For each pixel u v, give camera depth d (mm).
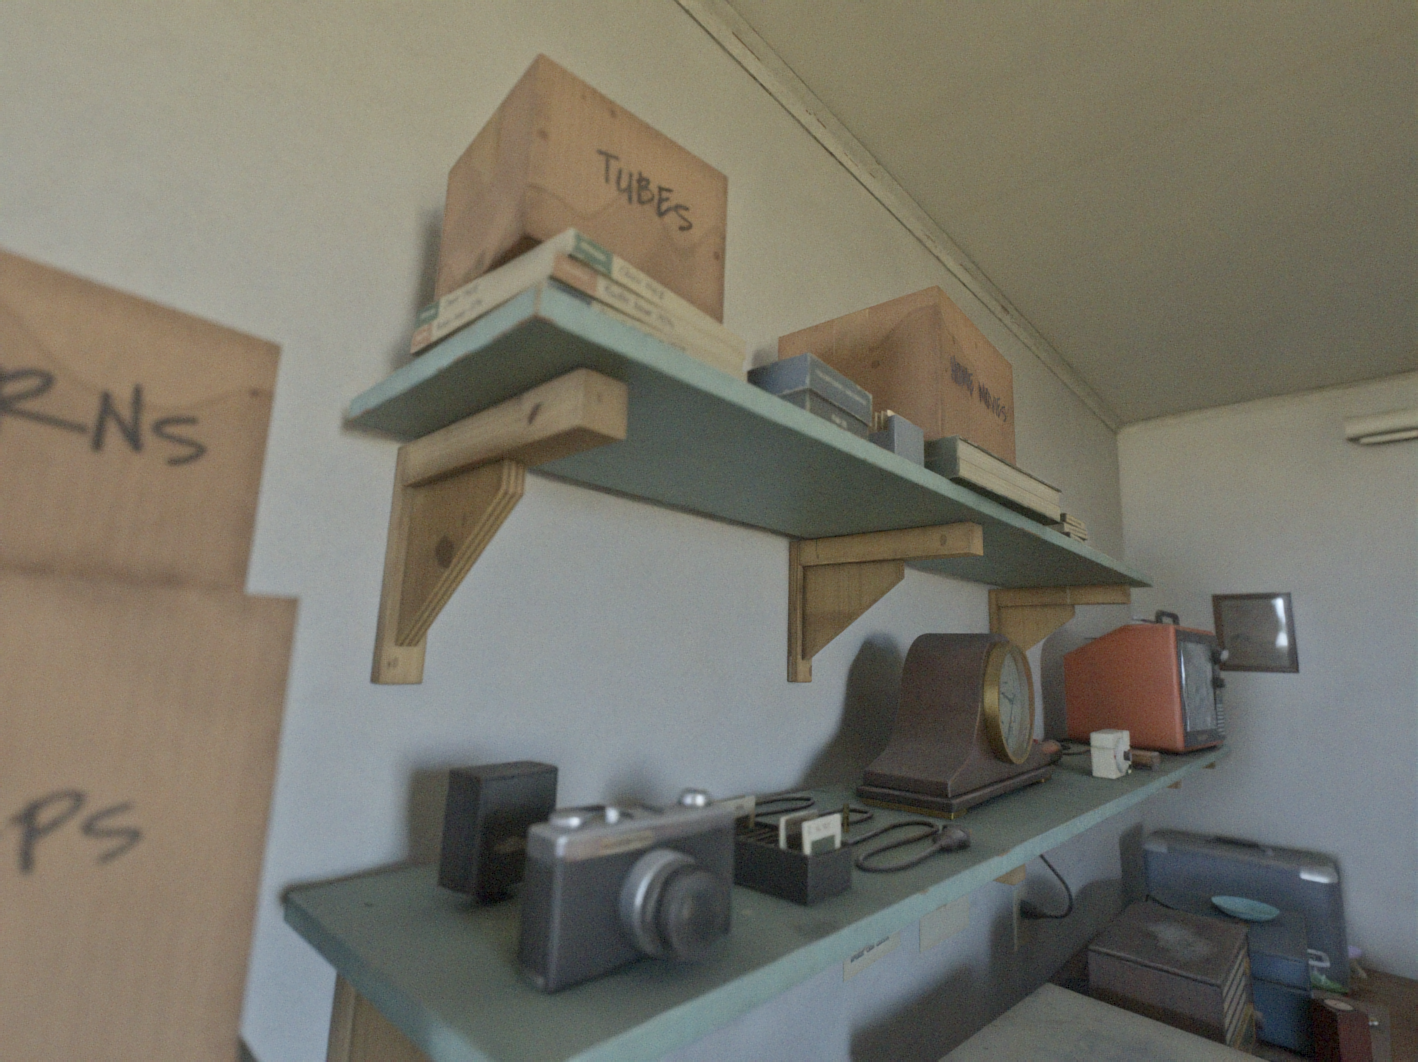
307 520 537
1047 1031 943
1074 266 1549
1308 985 1268
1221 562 2272
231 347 331
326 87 577
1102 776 1105
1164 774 1165
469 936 411
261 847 275
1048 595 1430
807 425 526
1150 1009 1058
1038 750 1041
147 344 305
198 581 313
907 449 666
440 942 402
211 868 263
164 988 250
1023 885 1506
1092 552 1076
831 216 1170
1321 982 1611
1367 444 2070
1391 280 1561
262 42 544
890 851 629
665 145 516
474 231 492
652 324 473
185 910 257
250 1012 482
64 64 455
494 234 464
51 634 239
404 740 575
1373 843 1938
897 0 942
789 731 956
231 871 268
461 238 511
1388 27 957
